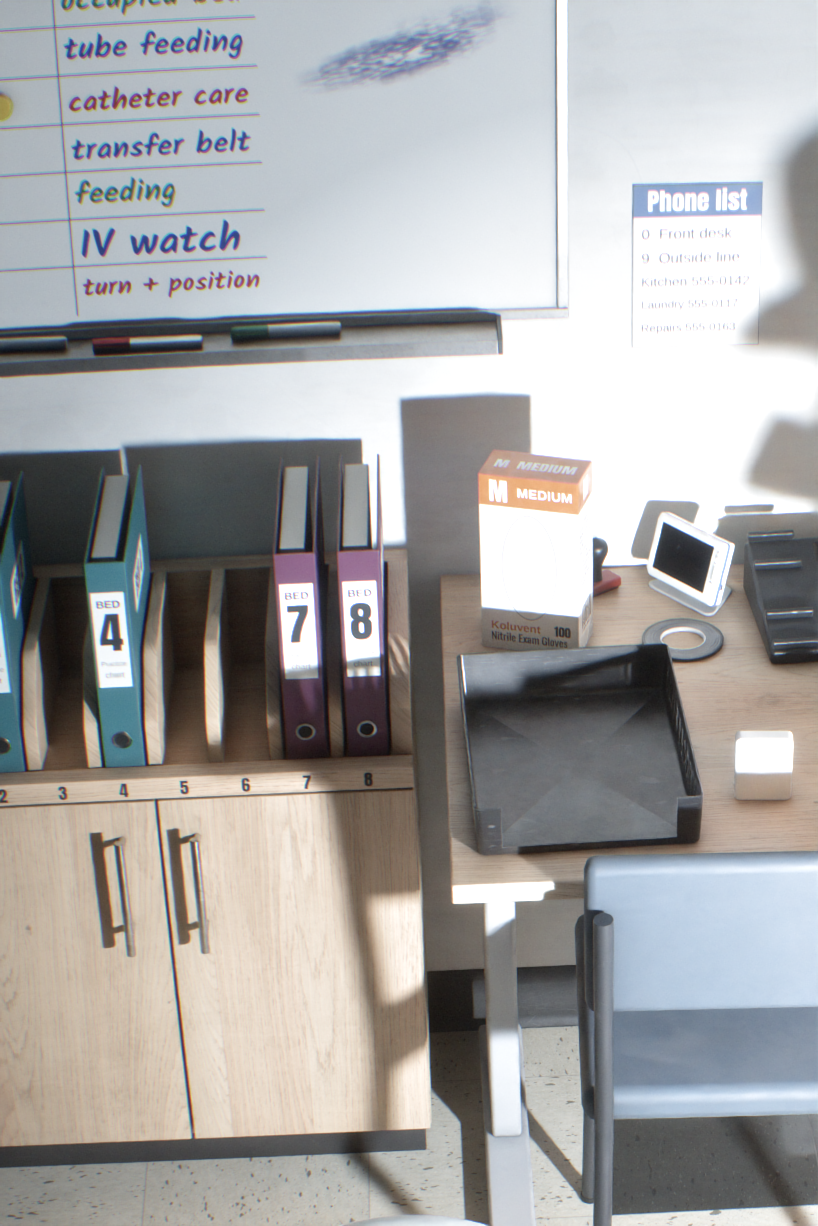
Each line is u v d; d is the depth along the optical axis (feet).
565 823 10.926
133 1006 12.330
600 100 11.361
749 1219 12.867
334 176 11.378
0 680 11.458
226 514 12.250
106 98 11.070
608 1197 11.310
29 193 11.261
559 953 13.759
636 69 11.300
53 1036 12.376
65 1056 12.444
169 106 11.122
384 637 11.868
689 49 11.274
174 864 11.939
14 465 12.000
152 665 11.693
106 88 11.046
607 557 12.572
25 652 11.664
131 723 11.643
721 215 11.696
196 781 11.713
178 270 11.534
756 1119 13.430
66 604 12.254
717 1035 11.451
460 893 10.622
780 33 11.273
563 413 12.152
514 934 12.443
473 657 11.535
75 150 11.180
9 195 11.255
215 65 11.047
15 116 11.065
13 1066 12.446
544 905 13.592
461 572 12.538
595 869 10.385
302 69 11.100
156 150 11.223
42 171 11.214
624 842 10.804
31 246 11.394
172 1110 12.673
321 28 11.010
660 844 10.835
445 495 12.315
